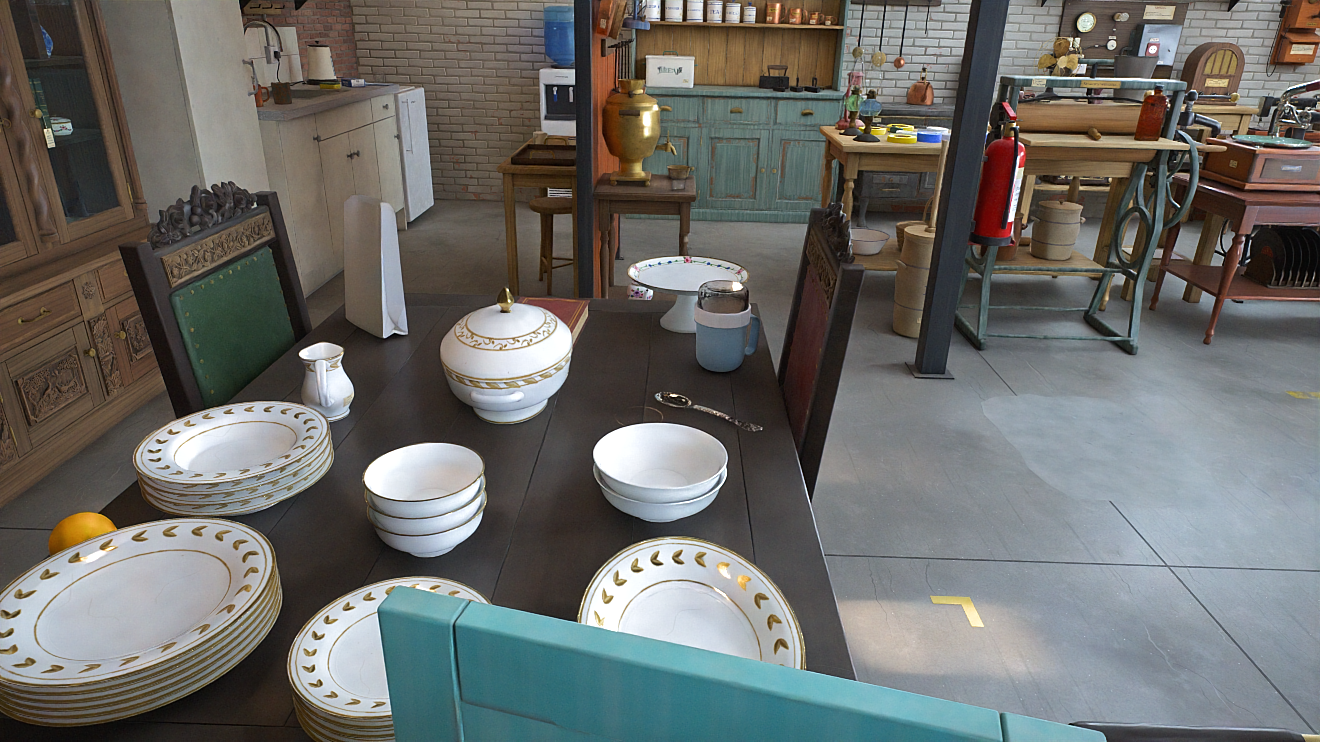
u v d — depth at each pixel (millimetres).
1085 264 4245
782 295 4296
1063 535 2330
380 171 4884
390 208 1513
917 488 2547
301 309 1661
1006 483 2587
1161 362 3557
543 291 4263
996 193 3049
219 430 1091
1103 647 1913
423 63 5905
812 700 380
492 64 5899
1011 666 1849
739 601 874
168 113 3074
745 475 1141
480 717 445
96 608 787
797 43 5780
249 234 1495
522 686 426
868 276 4653
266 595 799
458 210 5950
